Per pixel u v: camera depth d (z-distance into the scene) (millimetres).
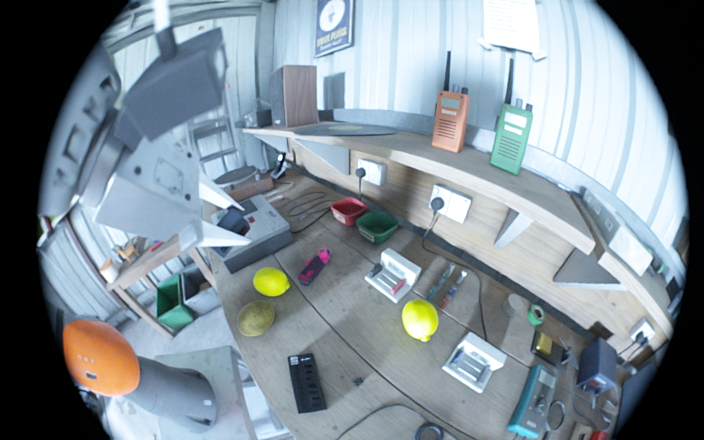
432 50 371
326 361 314
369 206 913
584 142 196
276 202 824
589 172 213
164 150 78
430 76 429
